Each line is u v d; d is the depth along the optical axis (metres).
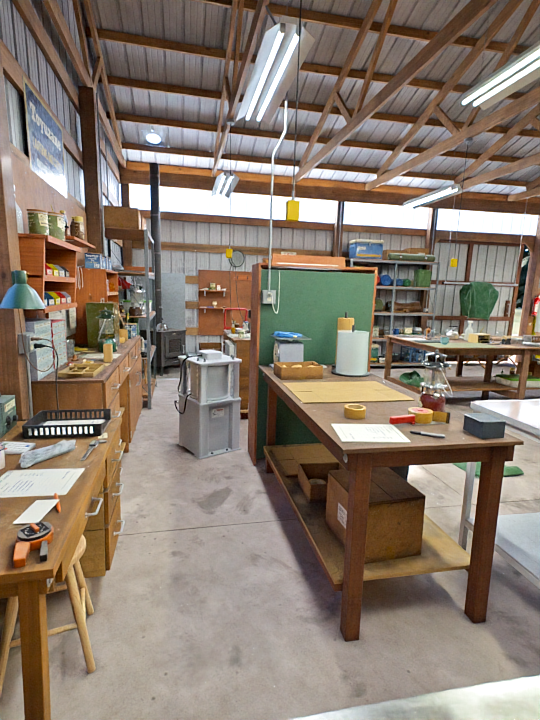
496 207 8.572
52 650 1.718
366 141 6.937
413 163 6.456
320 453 3.137
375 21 4.882
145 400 5.036
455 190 5.567
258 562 2.283
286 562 2.291
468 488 2.348
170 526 2.599
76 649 1.724
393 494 1.963
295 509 2.422
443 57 5.401
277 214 7.892
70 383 2.404
